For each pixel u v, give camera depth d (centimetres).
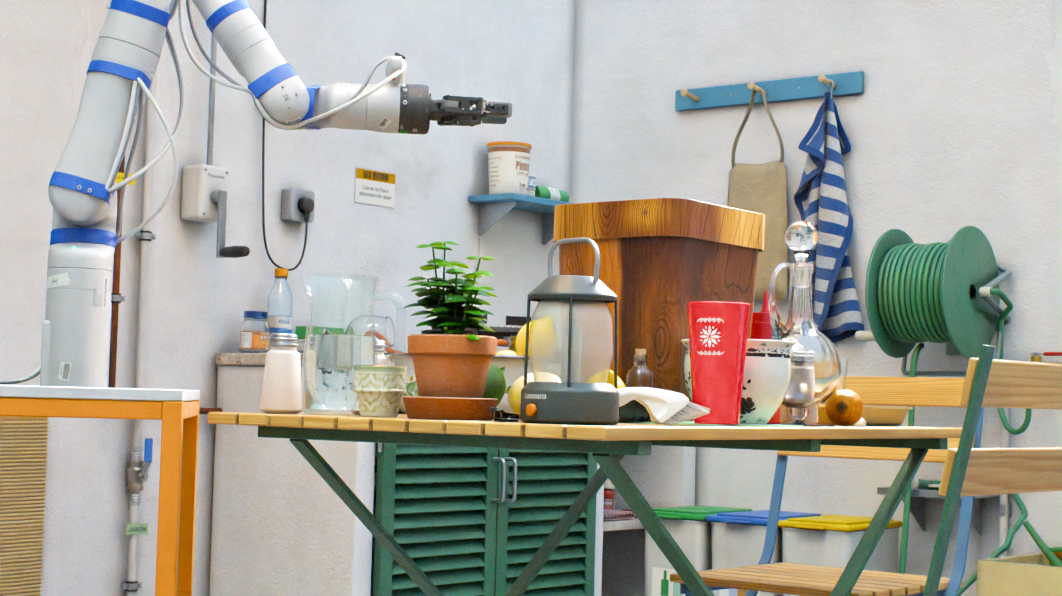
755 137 495.1
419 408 222.0
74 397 234.1
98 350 253.7
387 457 394.3
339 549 391.2
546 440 213.9
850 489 469.5
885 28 472.2
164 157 410.5
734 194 490.1
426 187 482.6
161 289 409.0
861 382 327.5
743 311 229.1
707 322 228.3
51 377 252.0
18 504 373.8
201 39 420.1
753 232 262.3
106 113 253.4
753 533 447.7
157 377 407.6
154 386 406.8
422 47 482.4
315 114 264.7
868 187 472.2
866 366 469.0
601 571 461.1
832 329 472.8
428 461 406.5
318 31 451.0
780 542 446.8
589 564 453.3
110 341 390.9
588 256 258.8
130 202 402.4
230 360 416.2
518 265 513.8
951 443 312.1
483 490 421.4
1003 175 448.7
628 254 254.0
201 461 417.5
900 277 430.6
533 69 521.2
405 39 477.1
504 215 494.4
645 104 519.3
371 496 393.2
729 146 500.3
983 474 197.3
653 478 499.1
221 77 424.8
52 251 254.2
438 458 410.0
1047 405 206.0
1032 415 439.7
